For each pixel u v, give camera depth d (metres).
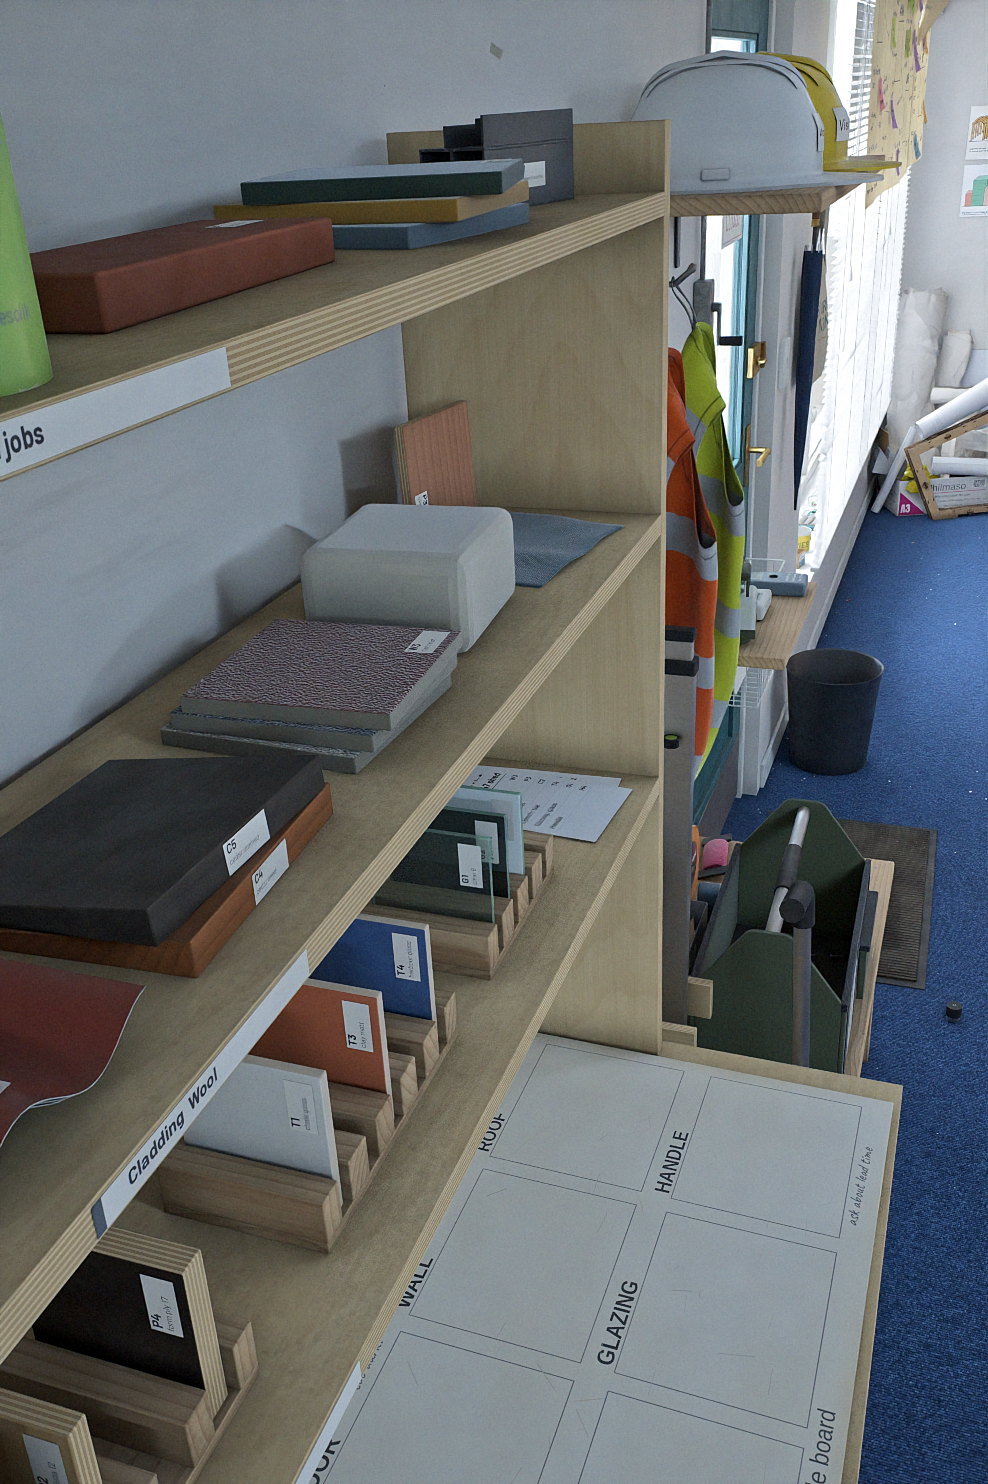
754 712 3.710
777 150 1.543
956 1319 2.188
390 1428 1.037
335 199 0.758
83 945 0.581
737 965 1.955
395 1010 0.907
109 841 0.628
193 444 0.911
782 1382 1.057
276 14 0.955
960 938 3.141
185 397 0.457
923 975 3.014
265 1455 0.656
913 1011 2.904
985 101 5.824
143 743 0.789
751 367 3.182
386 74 1.127
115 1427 0.651
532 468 1.187
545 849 1.098
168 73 0.843
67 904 0.574
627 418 1.139
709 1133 1.308
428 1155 0.834
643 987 1.394
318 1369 0.698
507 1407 1.048
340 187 0.755
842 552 5.491
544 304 1.121
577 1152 1.293
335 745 0.742
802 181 1.556
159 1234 0.787
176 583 0.909
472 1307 1.135
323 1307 0.734
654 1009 1.401
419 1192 0.806
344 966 0.906
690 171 1.557
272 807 0.639
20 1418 0.558
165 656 0.906
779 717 4.109
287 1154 0.777
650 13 1.872
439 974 1.006
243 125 0.929
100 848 0.623
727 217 2.706
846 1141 1.290
